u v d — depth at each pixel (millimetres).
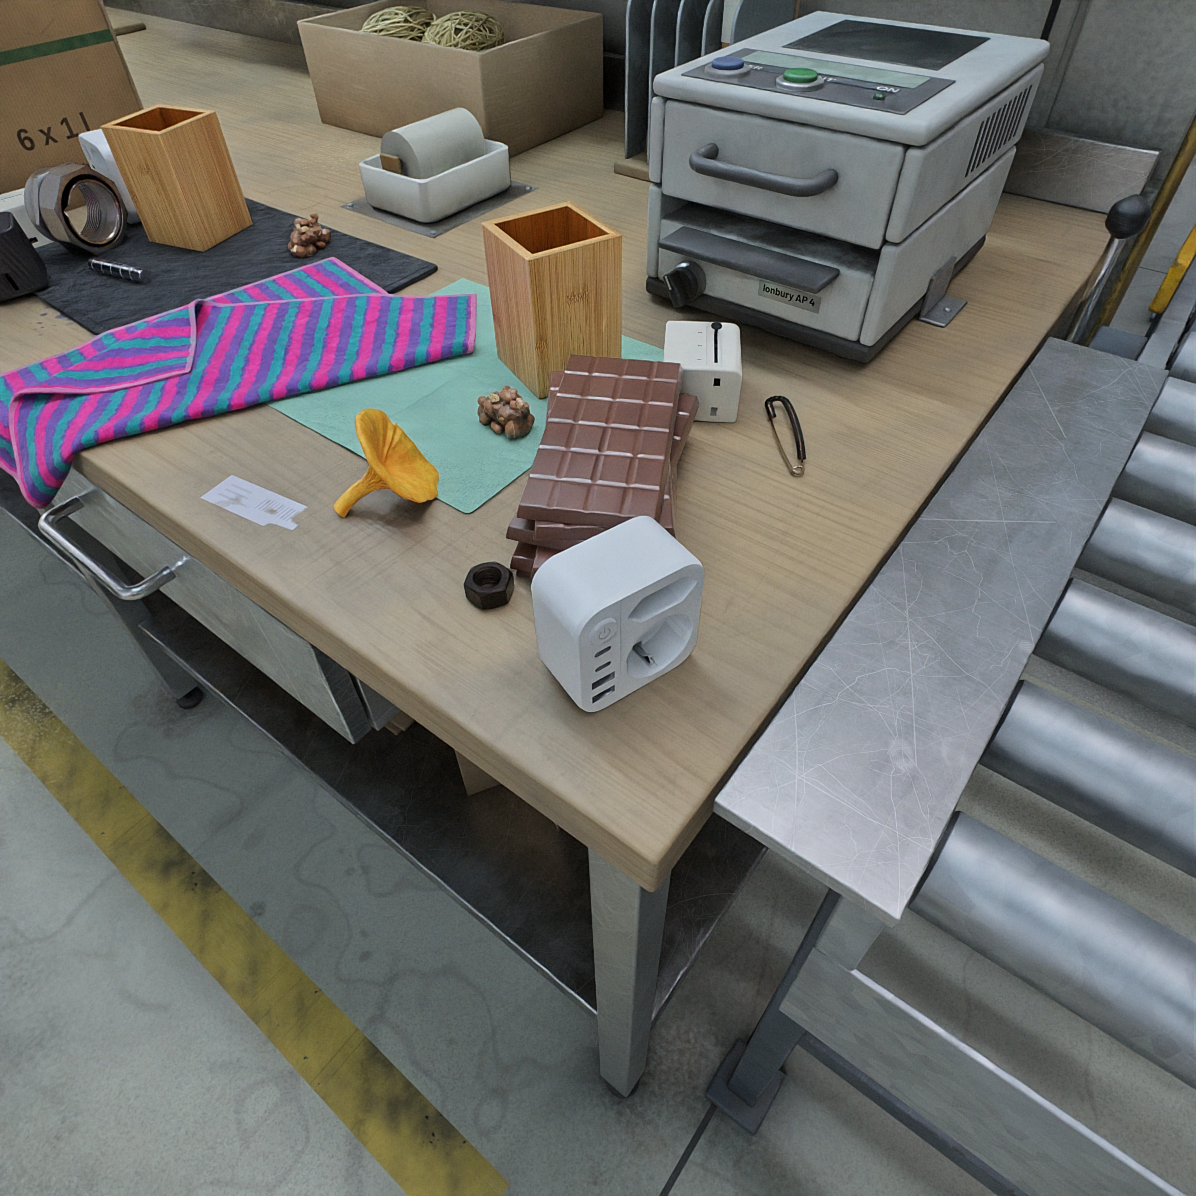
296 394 561
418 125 754
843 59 549
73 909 1110
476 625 408
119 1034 997
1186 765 353
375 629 408
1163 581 470
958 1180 877
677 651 380
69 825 1200
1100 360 577
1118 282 806
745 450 507
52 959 1063
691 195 568
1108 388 551
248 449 519
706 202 564
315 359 587
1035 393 548
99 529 670
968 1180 877
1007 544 444
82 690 1378
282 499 482
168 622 1191
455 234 753
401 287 672
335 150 930
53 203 676
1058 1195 360
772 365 578
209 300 654
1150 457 529
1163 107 703
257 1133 922
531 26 977
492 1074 959
